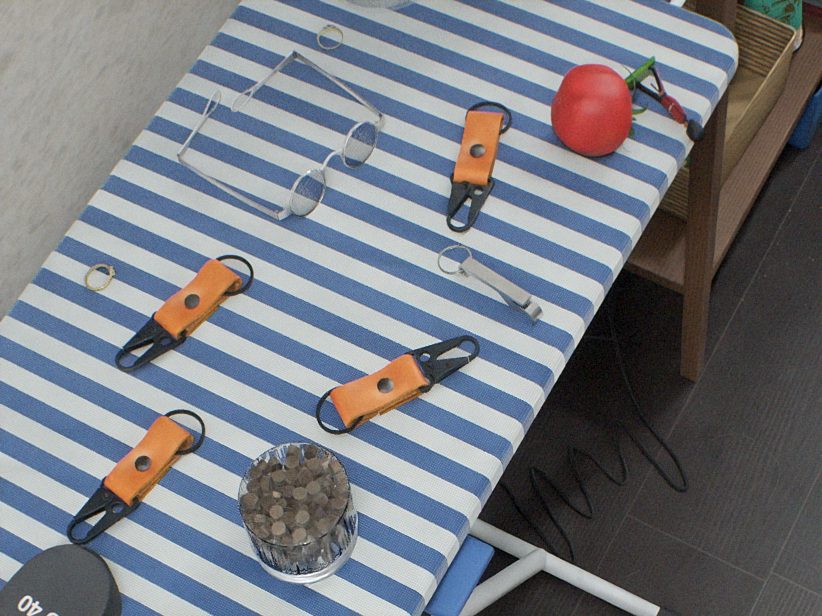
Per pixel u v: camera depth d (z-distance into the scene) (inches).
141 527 45.89
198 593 44.94
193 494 46.20
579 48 51.95
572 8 52.68
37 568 44.30
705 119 51.01
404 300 48.39
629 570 84.19
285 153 50.95
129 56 52.83
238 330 48.35
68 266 49.76
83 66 50.85
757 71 87.40
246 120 51.62
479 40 52.35
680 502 85.57
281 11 53.46
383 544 45.18
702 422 87.41
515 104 51.16
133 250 49.82
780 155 94.31
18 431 47.46
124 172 51.11
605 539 84.98
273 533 43.21
